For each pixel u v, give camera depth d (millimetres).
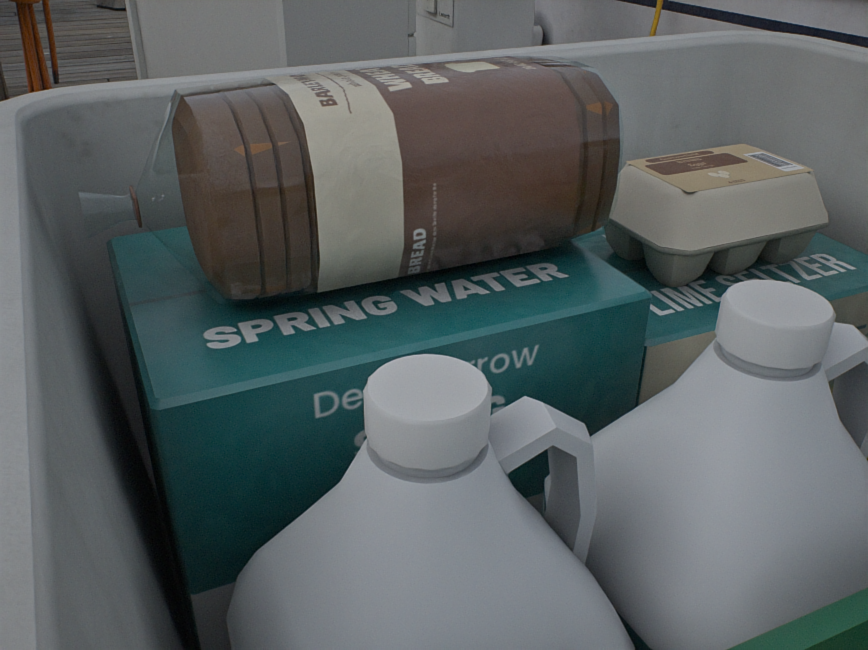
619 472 373
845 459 345
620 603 354
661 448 360
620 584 355
